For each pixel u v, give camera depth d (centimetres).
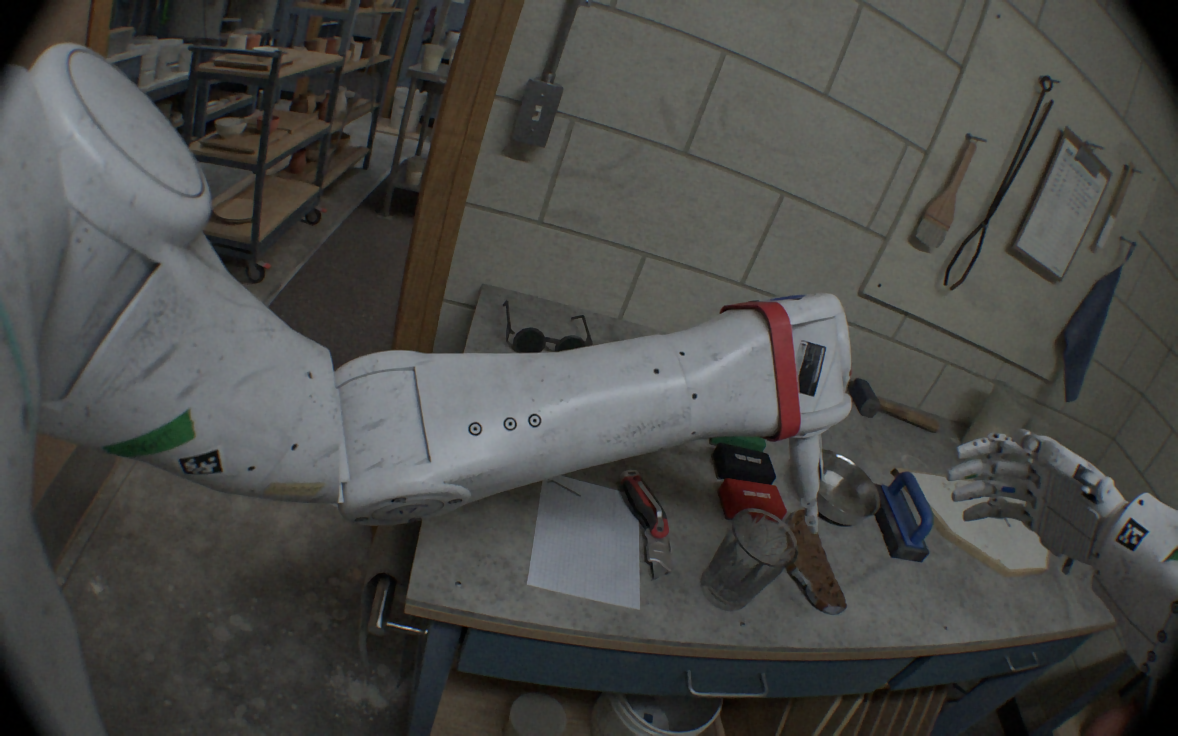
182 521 130.8
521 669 63.2
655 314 113.6
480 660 62.0
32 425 6.7
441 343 115.9
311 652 118.8
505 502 67.1
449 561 57.8
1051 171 89.4
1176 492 109.0
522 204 100.4
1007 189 92.9
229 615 116.6
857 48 83.4
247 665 108.5
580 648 60.3
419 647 123.4
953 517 91.4
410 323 111.3
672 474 80.8
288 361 24.0
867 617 67.9
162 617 106.7
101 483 122.1
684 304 112.4
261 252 225.6
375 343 225.6
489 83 86.0
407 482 31.5
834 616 66.7
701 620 61.2
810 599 67.5
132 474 133.6
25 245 7.1
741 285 110.6
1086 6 69.5
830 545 78.1
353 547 148.6
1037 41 75.9
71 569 101.2
